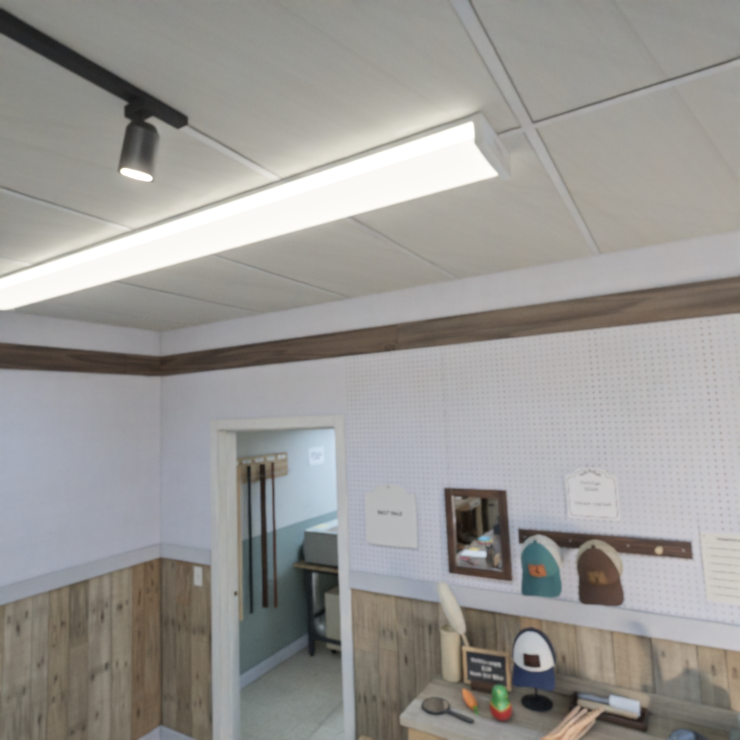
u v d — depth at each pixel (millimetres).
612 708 1985
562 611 2196
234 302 2870
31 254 1935
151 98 1018
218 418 3348
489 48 924
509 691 2207
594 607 2134
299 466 4908
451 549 2461
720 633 1913
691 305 2025
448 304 2575
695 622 1954
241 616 4029
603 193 1586
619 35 907
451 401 2534
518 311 2372
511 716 2028
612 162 1385
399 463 2658
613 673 2100
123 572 3304
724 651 1937
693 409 2017
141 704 3333
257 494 4395
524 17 857
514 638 2310
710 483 1974
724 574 1931
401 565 2615
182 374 3554
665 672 2009
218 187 1440
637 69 1002
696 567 1979
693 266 2048
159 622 3494
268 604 4395
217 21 839
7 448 2796
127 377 3446
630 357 2142
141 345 3558
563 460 2251
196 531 3385
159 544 3523
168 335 3656
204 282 2429
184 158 1273
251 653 4181
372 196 1374
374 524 2693
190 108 1069
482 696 2177
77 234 1752
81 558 3084
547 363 2312
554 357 2298
